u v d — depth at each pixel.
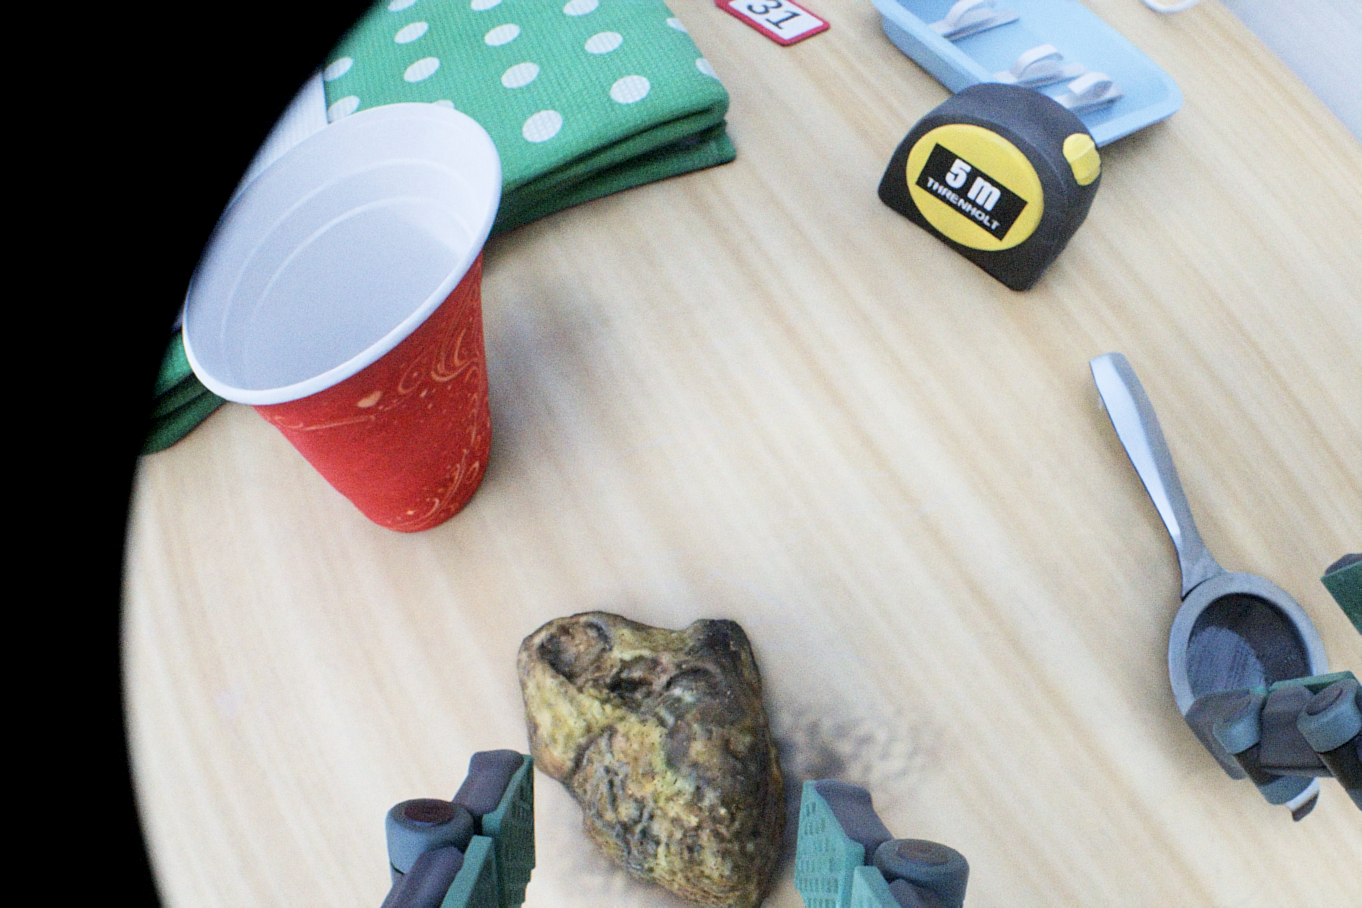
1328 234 0.410
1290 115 0.439
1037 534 0.280
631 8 0.210
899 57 0.313
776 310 0.258
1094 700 0.274
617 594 0.215
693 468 0.234
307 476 0.173
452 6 0.175
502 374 0.211
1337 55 0.446
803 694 0.233
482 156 0.120
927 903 0.123
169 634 0.138
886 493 0.260
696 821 0.180
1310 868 0.296
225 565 0.153
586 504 0.216
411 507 0.170
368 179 0.119
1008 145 0.240
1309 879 0.294
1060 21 0.344
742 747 0.190
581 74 0.197
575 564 0.211
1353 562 0.250
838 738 0.235
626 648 0.190
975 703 0.256
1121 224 0.338
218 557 0.152
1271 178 0.403
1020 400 0.290
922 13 0.321
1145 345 0.324
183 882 0.125
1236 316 0.353
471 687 0.190
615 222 0.238
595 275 0.231
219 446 0.155
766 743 0.203
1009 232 0.271
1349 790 0.170
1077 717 0.269
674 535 0.227
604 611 0.213
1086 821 0.262
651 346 0.235
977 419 0.281
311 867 0.153
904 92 0.307
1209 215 0.367
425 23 0.169
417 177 0.126
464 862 0.092
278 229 0.104
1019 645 0.267
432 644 0.186
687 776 0.180
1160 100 0.345
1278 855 0.291
